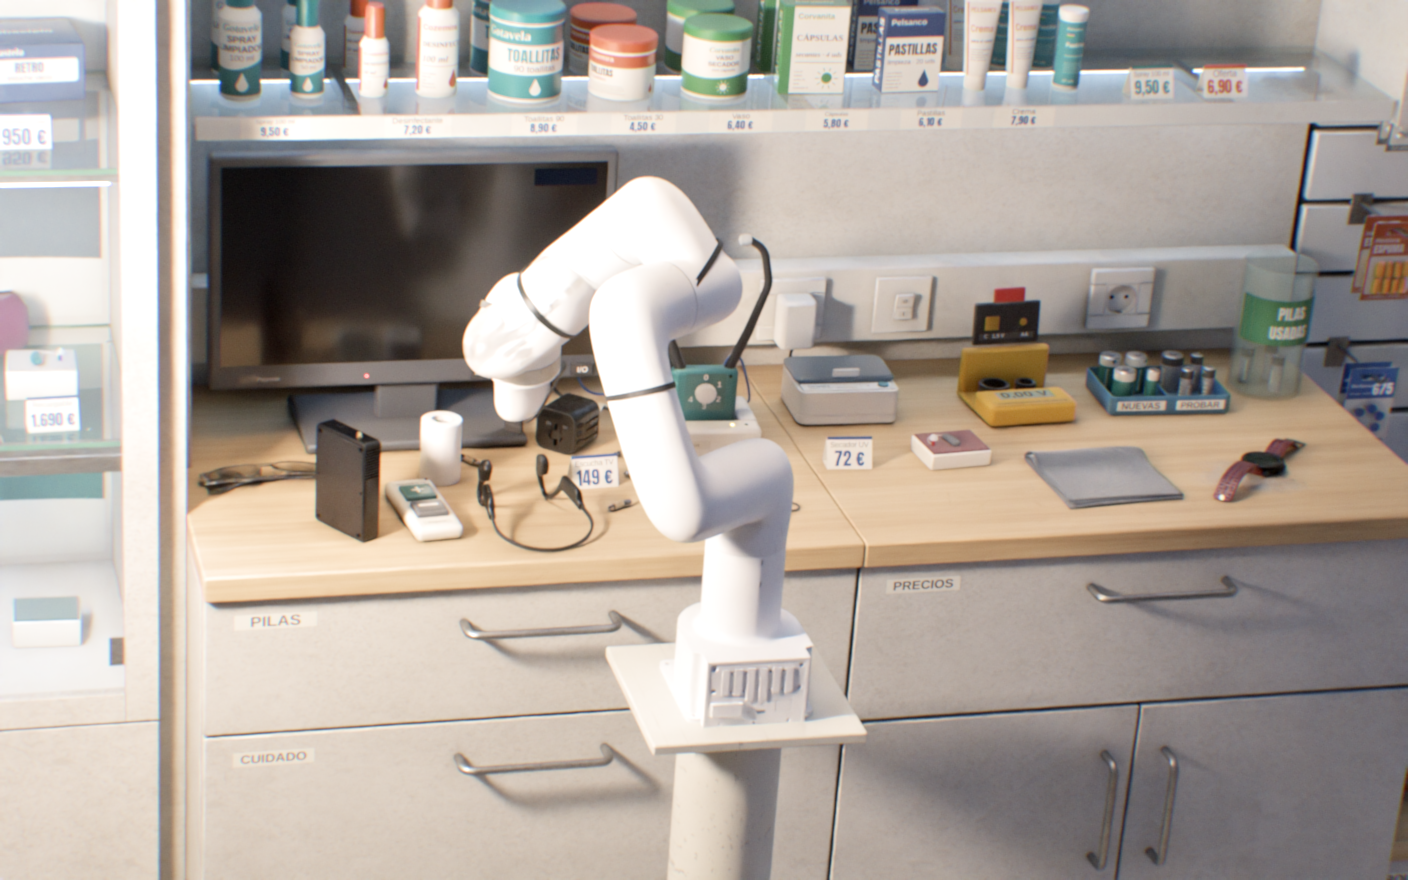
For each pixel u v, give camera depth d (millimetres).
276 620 3300
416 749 3409
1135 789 3675
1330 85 3921
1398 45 3689
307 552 3316
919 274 3843
